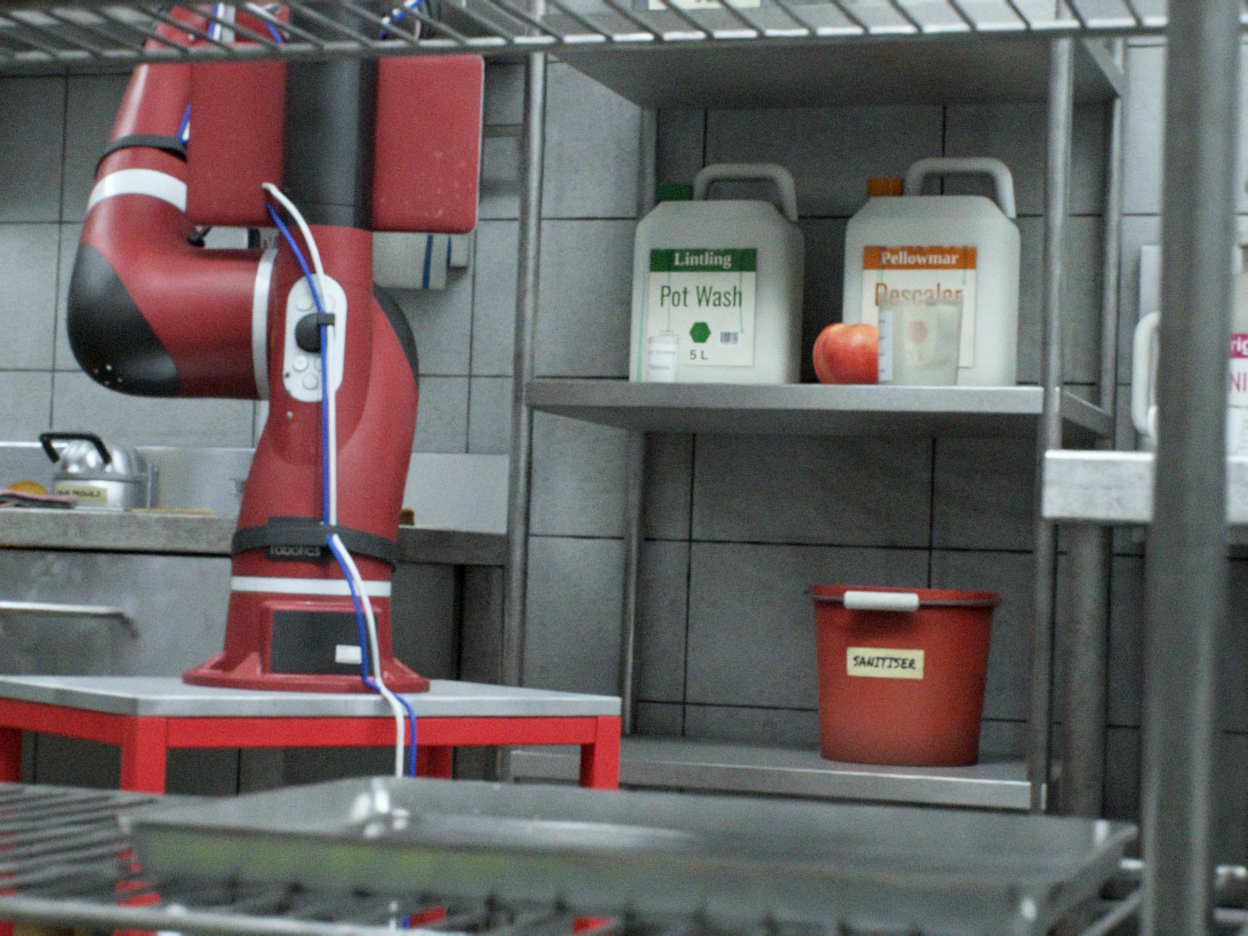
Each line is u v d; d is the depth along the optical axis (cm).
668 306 307.1
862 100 315.2
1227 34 87.6
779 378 304.4
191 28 142.7
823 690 288.5
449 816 131.7
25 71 357.1
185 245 235.1
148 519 271.3
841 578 318.3
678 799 128.7
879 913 97.7
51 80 355.8
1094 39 284.3
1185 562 86.7
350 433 222.1
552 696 225.3
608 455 328.4
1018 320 313.3
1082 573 242.5
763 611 321.1
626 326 328.5
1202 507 86.7
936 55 287.0
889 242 297.3
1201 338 87.0
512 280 333.6
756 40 138.1
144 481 314.6
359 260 224.4
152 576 272.2
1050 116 268.6
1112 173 307.3
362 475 221.9
